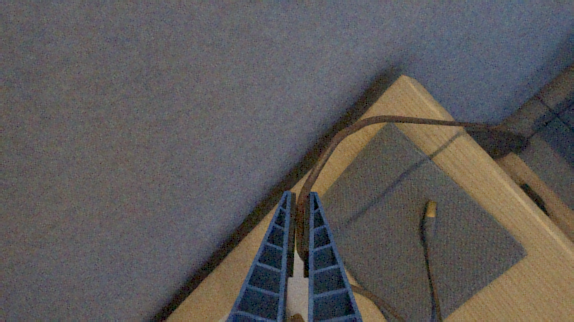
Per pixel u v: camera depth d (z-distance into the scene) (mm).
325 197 421
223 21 229
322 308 138
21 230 272
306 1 256
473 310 354
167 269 500
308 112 382
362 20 310
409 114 379
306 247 152
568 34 749
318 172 169
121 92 227
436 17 379
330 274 145
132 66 216
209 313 547
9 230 265
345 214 402
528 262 329
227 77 270
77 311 440
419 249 374
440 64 485
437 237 364
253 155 387
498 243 335
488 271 340
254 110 323
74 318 451
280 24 259
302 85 336
